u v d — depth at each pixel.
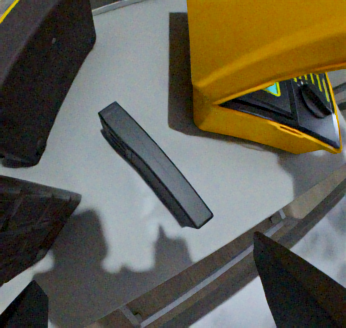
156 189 0.203
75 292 0.226
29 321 0.068
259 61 0.070
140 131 0.156
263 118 0.137
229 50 0.082
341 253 0.245
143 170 0.186
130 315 1.014
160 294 1.143
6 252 0.107
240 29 0.069
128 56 0.176
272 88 0.127
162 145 0.202
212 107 0.136
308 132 0.138
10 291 0.222
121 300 0.230
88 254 0.219
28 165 0.197
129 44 0.171
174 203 0.178
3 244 0.096
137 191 0.210
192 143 0.203
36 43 0.089
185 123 0.198
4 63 0.082
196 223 0.173
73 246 0.217
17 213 0.091
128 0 0.143
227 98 0.114
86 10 0.107
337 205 0.230
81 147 0.197
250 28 0.064
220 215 0.219
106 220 0.214
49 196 0.118
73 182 0.204
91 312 0.231
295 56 0.055
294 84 0.127
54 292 0.225
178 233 0.220
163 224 0.218
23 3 0.067
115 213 0.213
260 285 0.244
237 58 0.080
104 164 0.203
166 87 0.188
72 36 0.121
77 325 0.234
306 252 0.240
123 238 0.218
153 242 0.221
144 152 0.160
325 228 0.235
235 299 0.245
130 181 0.207
